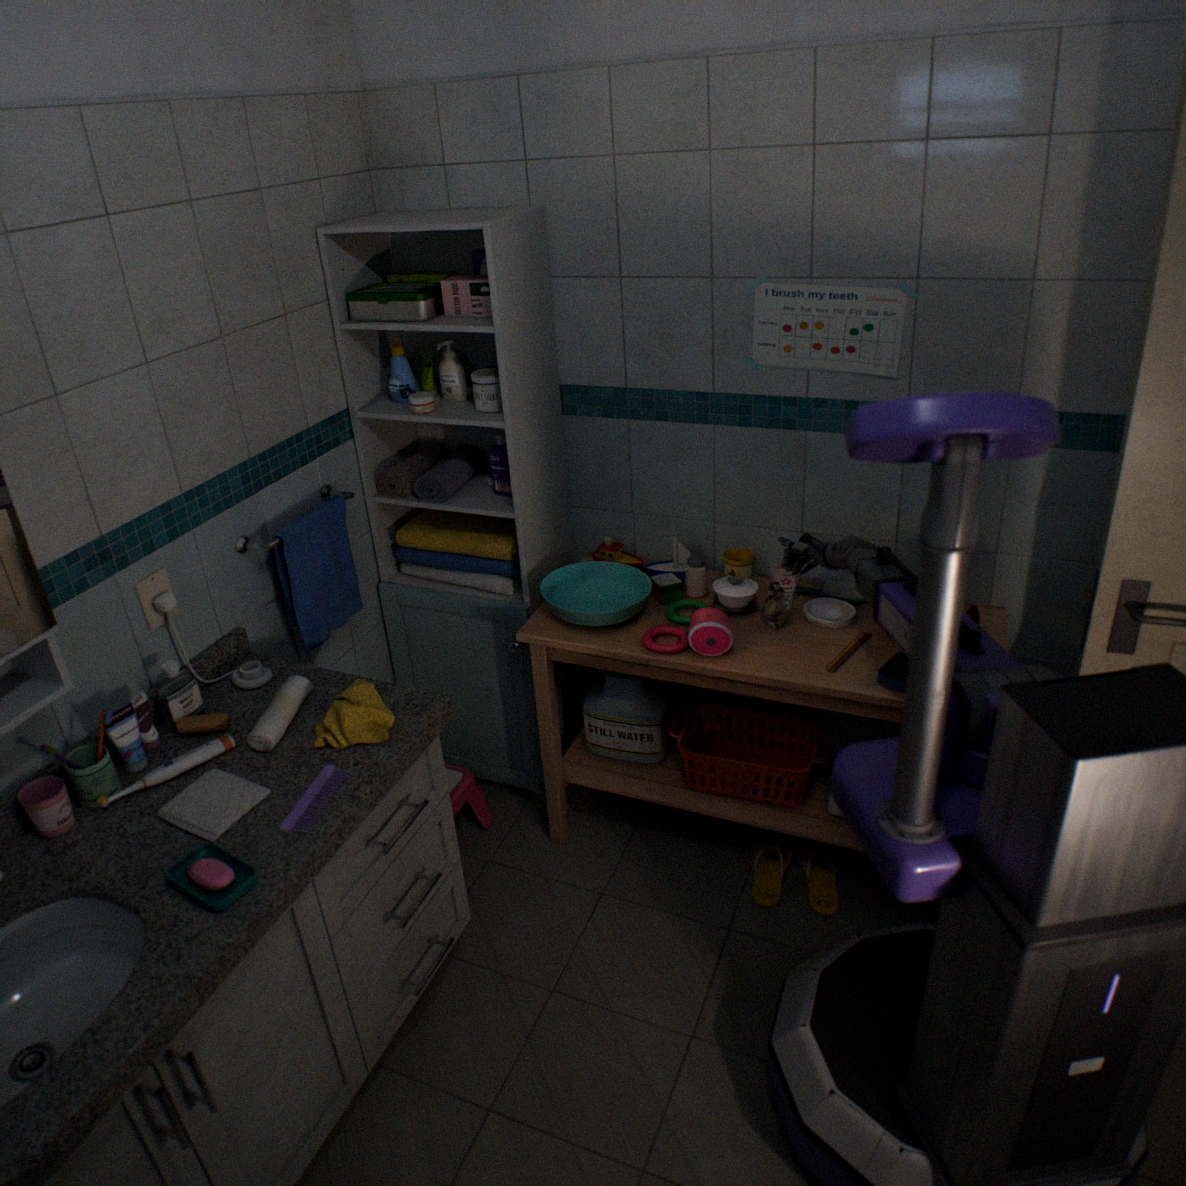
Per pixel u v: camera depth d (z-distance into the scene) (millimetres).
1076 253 1720
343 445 2287
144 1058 1163
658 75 1906
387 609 2496
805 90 1801
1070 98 1619
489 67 2059
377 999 1770
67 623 1618
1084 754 1003
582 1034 1913
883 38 1703
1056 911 1105
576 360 2272
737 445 2187
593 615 2065
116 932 1428
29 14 1433
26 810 1495
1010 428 995
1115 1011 1168
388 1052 1910
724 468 2227
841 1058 1582
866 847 1332
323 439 2214
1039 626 2057
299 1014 1541
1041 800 1074
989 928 1180
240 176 1875
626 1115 1741
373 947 1736
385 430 2405
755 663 1953
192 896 1362
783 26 1776
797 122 1832
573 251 2154
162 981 1238
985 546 2035
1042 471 1915
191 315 1801
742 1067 1811
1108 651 1624
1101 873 1082
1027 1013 1154
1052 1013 1159
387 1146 1721
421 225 1978
